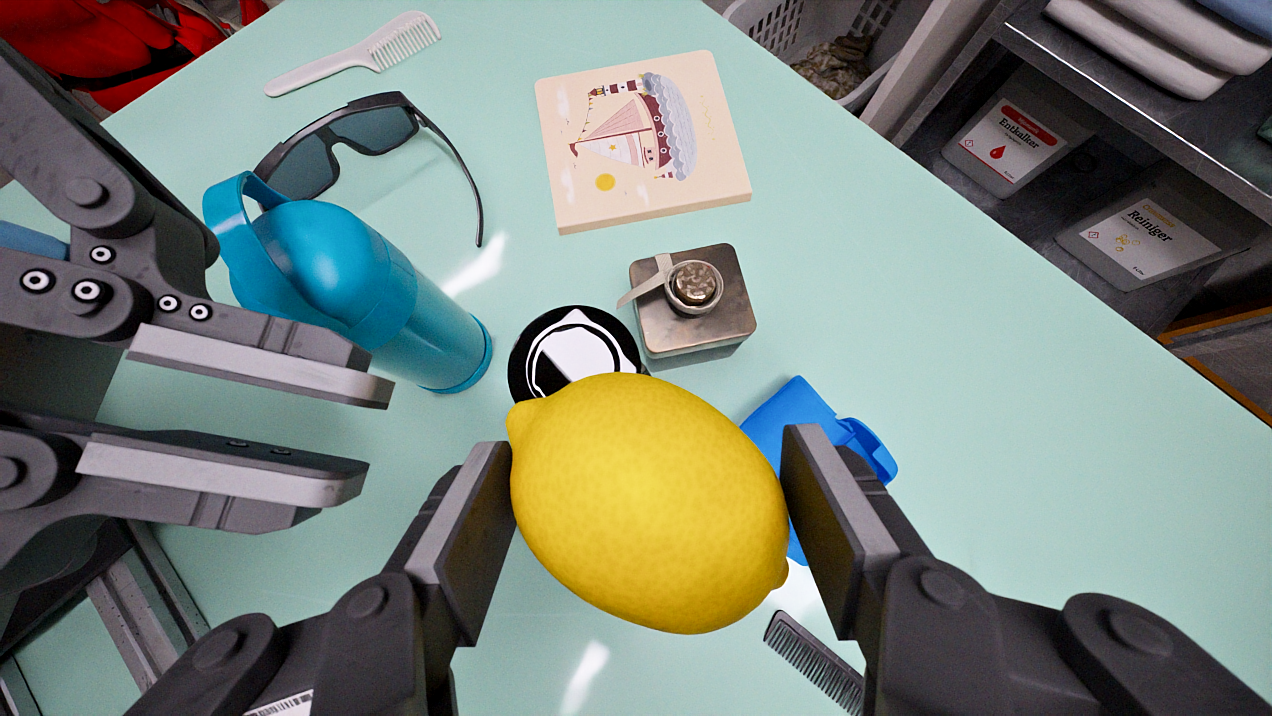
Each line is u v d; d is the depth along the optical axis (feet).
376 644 0.194
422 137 1.395
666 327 0.973
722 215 1.290
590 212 1.269
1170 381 1.129
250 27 1.533
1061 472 1.085
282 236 0.634
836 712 0.981
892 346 1.177
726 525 0.265
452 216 1.322
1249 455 1.079
